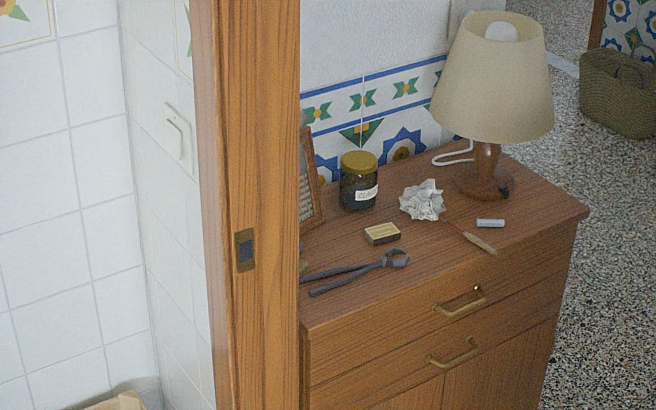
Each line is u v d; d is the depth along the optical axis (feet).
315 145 5.544
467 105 5.128
